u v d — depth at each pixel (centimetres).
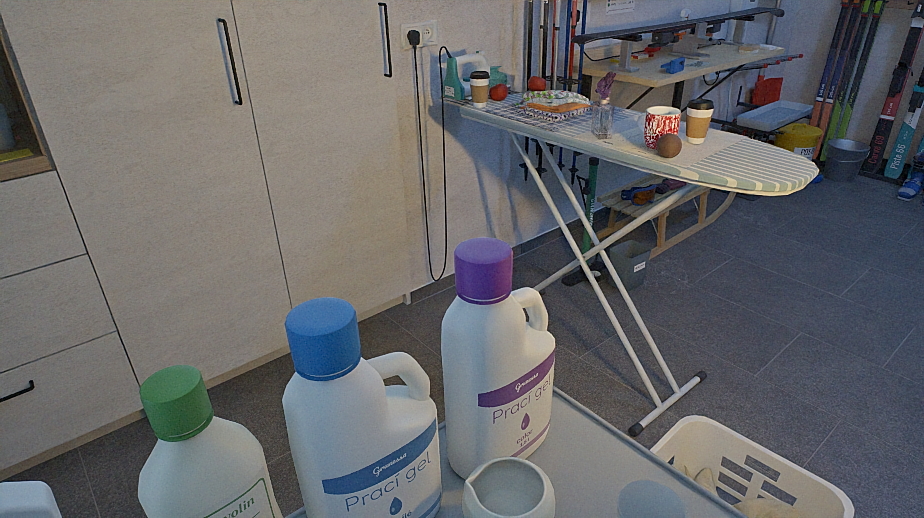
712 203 323.9
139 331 169.0
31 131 149.4
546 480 55.7
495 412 58.3
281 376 201.9
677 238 280.6
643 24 273.9
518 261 270.4
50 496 33.3
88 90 139.1
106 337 163.4
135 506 155.2
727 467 162.7
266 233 184.4
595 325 224.5
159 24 143.9
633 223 168.3
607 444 67.9
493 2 211.8
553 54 234.2
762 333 217.3
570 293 245.1
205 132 160.9
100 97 141.3
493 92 190.6
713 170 133.0
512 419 60.4
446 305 239.2
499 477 60.1
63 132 138.9
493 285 52.3
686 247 278.8
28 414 156.8
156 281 167.0
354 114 189.4
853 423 175.8
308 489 49.0
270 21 161.3
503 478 60.2
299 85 173.6
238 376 202.3
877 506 149.6
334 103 183.3
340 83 182.1
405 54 195.9
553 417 72.0
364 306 222.4
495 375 55.8
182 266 170.5
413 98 204.5
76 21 132.5
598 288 185.2
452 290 249.3
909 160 353.4
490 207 251.1
